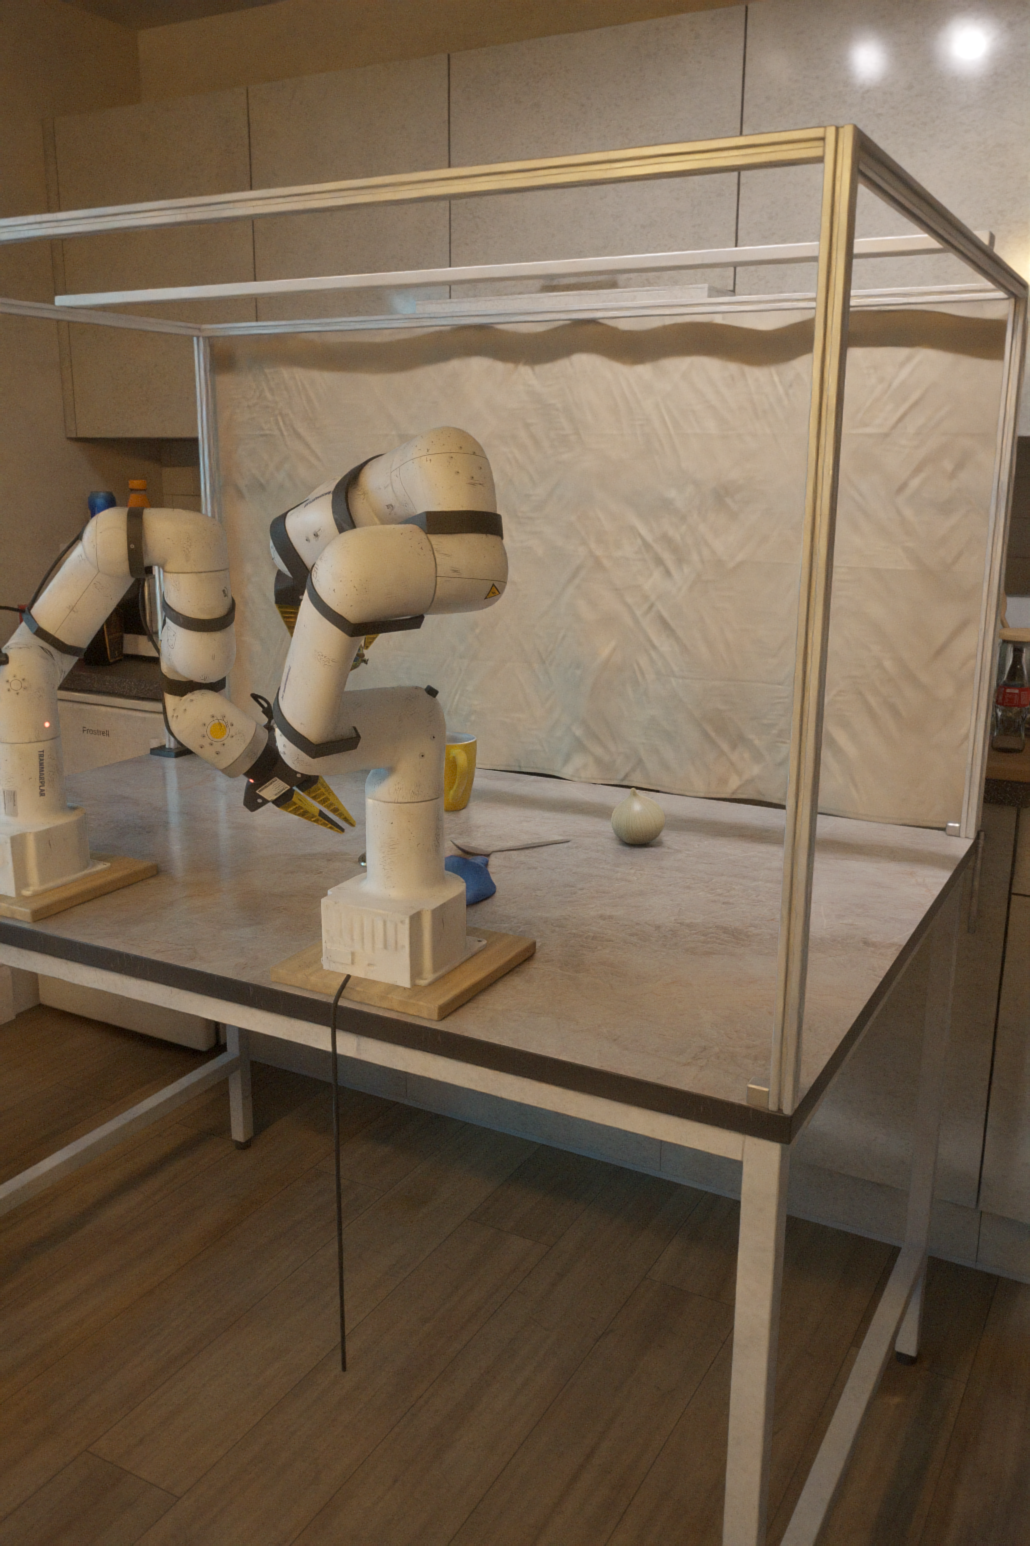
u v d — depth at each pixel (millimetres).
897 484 1790
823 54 2149
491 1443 1846
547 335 1997
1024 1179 2112
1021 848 2004
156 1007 3014
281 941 1413
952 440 1754
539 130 2414
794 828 995
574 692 2089
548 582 2088
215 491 2339
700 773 2021
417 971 1262
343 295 2694
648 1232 2351
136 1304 2142
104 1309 2128
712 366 1884
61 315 1987
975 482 1755
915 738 1853
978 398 1730
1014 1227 2205
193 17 3103
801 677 966
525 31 2728
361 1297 2163
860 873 1659
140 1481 1773
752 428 1886
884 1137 2215
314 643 1112
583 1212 2411
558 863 1691
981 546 1769
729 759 2010
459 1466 1803
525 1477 1785
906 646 1830
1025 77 2016
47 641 1596
